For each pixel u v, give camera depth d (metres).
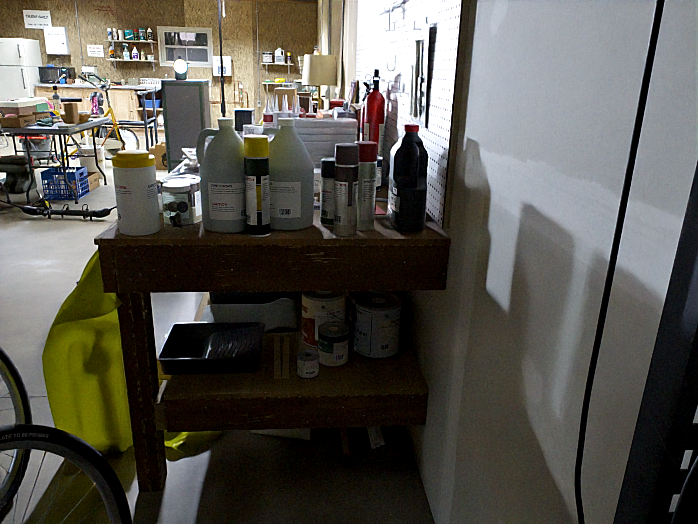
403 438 2.152
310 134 2.447
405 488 1.896
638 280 0.704
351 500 1.837
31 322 3.007
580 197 0.847
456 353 1.502
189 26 10.329
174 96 4.151
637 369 0.707
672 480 0.474
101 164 6.650
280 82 10.736
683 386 0.443
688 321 0.436
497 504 1.200
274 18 10.409
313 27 10.519
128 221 1.471
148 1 10.134
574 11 0.863
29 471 1.925
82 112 6.120
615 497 0.757
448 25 1.483
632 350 0.717
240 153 1.492
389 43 2.407
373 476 1.947
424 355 1.874
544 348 0.971
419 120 1.799
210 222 1.526
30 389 2.400
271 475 1.938
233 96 10.801
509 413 1.131
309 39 10.582
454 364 1.521
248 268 1.525
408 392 1.807
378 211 1.756
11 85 9.726
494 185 1.212
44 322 3.012
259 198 1.473
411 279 1.578
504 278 1.156
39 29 10.129
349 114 2.737
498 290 1.190
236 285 1.538
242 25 10.401
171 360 1.811
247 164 1.448
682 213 0.624
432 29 1.655
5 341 2.799
